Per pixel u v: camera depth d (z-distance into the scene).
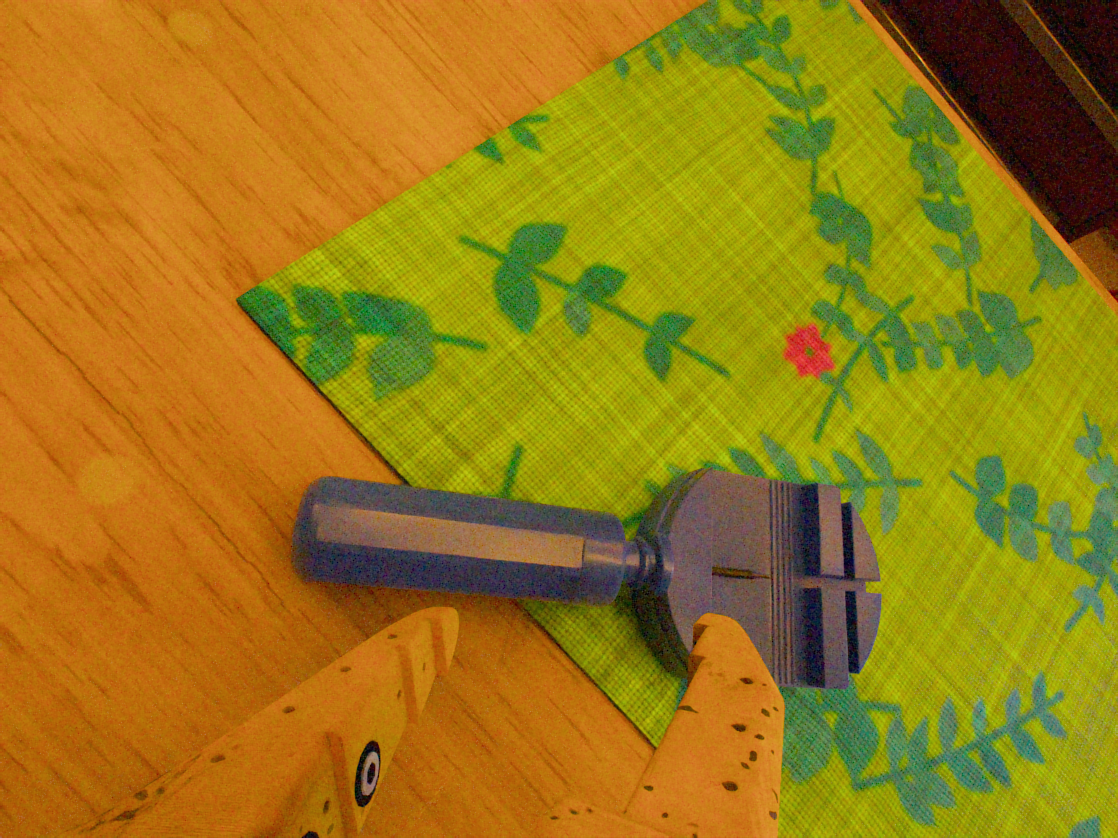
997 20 1.028
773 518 0.159
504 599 0.147
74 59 0.145
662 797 0.065
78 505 0.125
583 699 0.148
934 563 0.189
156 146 0.146
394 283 0.155
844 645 0.150
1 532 0.120
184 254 0.143
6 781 0.112
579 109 0.186
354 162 0.161
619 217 0.182
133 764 0.118
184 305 0.140
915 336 0.209
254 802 0.066
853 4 0.244
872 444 0.192
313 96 0.162
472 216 0.166
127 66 0.149
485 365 0.158
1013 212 0.242
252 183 0.152
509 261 0.167
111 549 0.125
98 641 0.121
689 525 0.145
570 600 0.132
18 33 0.142
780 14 0.226
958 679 0.181
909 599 0.183
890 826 0.163
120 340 0.134
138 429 0.131
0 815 0.110
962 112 1.111
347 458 0.144
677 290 0.182
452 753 0.136
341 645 0.134
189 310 0.140
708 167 0.197
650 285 0.179
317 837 0.075
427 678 0.105
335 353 0.146
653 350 0.175
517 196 0.172
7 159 0.136
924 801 0.168
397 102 0.170
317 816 0.075
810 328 0.195
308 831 0.073
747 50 0.216
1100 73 0.981
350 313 0.150
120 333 0.135
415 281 0.157
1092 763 0.190
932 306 0.215
